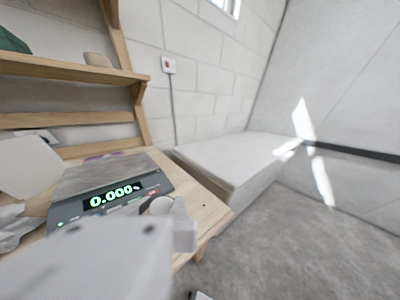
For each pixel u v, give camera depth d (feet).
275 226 3.141
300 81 3.282
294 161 4.167
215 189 1.818
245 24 2.568
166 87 2.231
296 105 3.545
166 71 2.054
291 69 3.332
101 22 1.392
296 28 2.976
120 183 1.050
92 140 1.949
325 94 3.015
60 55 1.338
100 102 1.762
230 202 1.745
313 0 2.630
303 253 2.575
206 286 2.076
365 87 2.536
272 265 2.369
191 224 0.277
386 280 2.197
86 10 1.290
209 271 2.264
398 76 2.223
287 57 3.304
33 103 1.396
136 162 1.327
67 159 1.776
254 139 3.463
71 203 0.835
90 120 1.696
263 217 3.387
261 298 1.959
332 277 2.220
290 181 4.542
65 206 0.813
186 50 2.110
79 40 1.363
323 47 2.765
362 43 2.376
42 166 1.161
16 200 1.038
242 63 3.095
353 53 2.495
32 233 0.782
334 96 2.913
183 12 1.807
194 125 3.213
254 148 2.728
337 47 2.618
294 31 3.021
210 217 0.921
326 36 2.676
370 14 2.209
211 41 2.298
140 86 1.348
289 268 2.331
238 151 2.528
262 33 2.979
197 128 3.333
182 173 1.500
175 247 0.257
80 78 1.254
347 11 2.372
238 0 2.265
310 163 3.822
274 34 3.260
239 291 2.028
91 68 0.971
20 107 1.355
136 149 2.248
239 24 2.472
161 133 2.692
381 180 2.838
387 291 2.065
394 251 2.648
